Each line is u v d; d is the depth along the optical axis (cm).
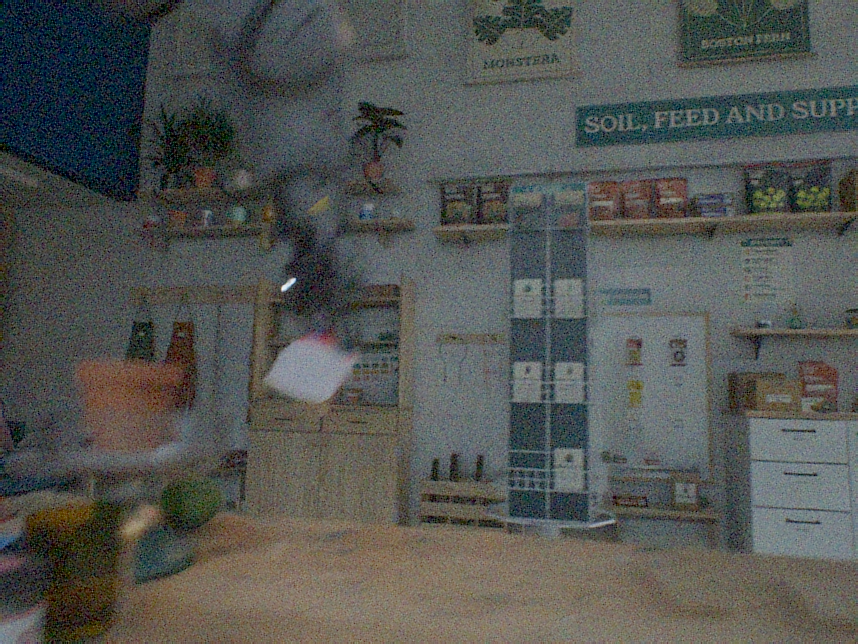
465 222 424.3
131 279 499.2
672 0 430.6
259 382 434.4
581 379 196.3
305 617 50.4
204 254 487.2
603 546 77.1
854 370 377.0
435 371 434.4
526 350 203.1
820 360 381.8
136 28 508.6
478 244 439.2
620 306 412.2
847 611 52.3
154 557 59.9
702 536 383.9
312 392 54.8
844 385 377.2
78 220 518.0
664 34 428.8
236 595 55.2
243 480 428.1
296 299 65.4
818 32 406.5
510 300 206.3
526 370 200.7
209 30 511.6
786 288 390.9
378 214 458.9
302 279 61.9
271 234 473.2
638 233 412.7
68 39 439.9
